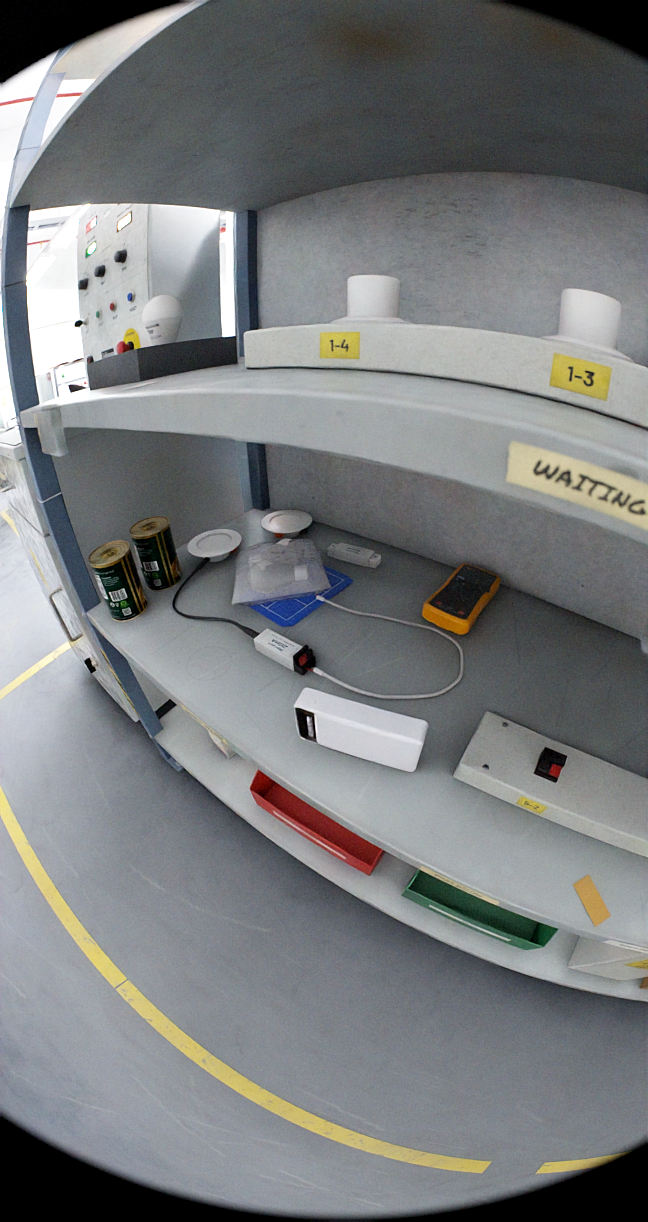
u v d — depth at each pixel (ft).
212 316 2.398
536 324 1.466
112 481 2.311
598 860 1.008
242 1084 0.985
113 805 2.793
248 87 0.378
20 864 2.071
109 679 2.848
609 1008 1.210
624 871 0.944
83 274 2.139
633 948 0.709
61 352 7.948
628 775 1.168
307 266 1.898
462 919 1.752
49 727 3.356
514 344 0.568
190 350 1.205
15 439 1.812
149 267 1.775
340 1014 1.573
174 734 3.031
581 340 0.535
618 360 0.472
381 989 1.738
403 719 1.321
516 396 0.555
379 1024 1.499
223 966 1.822
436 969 1.842
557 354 0.532
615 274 1.064
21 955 1.363
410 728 1.290
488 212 1.194
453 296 1.608
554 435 0.333
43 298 9.492
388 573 2.480
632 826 0.995
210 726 1.553
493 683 1.747
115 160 0.644
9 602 5.134
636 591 1.858
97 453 2.126
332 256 1.781
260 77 0.327
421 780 1.364
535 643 1.960
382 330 0.691
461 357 0.639
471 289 1.533
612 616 2.027
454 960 1.886
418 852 1.132
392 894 2.052
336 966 1.895
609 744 1.416
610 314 0.485
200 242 1.926
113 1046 0.994
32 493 1.835
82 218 1.736
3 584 5.577
